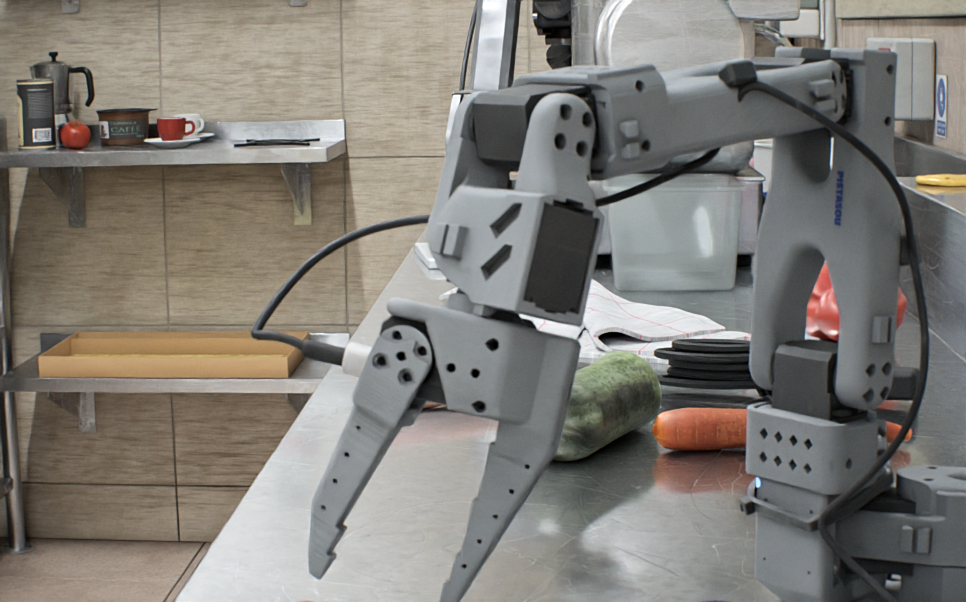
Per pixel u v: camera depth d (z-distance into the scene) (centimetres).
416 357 56.4
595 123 58.4
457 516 97.8
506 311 57.8
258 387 353.6
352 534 94.5
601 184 194.3
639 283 185.3
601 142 58.4
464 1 370.6
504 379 56.1
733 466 107.8
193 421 388.8
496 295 55.7
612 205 194.6
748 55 192.3
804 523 67.5
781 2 180.1
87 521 394.1
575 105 56.5
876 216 66.3
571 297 56.3
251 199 380.0
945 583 69.4
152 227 382.3
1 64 378.5
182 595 84.1
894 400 125.7
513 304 55.0
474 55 206.6
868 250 66.0
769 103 61.7
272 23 373.7
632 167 58.7
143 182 380.8
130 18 375.3
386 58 373.5
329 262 381.2
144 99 377.9
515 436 56.9
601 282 186.4
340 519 58.2
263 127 376.1
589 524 95.8
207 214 381.1
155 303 385.0
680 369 129.2
